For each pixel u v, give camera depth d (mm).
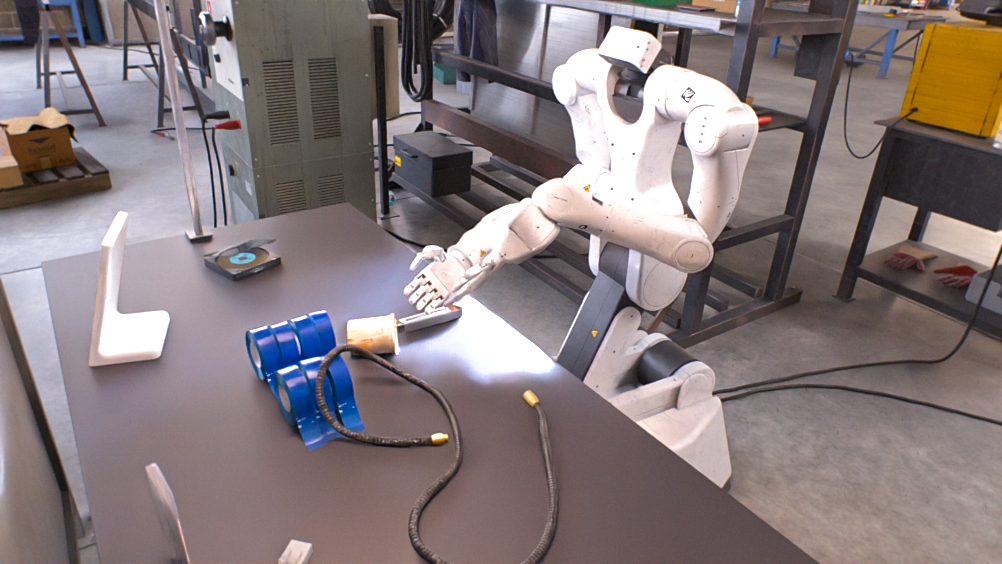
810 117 2656
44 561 1209
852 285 3129
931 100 2722
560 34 3430
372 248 1817
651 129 1376
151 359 1316
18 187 3771
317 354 1283
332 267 1707
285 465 1075
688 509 1023
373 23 3434
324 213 2026
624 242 1369
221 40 2950
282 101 2989
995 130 2587
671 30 12110
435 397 1247
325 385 1146
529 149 3347
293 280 1637
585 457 1118
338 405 1162
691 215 2573
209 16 2706
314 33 2910
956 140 2581
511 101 3868
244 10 2717
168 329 1419
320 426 1147
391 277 1670
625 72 1402
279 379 1147
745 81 2272
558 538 965
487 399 1248
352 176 3282
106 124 5367
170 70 1635
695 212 1333
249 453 1096
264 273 1664
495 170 4679
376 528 968
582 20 3281
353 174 3281
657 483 1070
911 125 2774
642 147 1411
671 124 1395
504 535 966
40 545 1213
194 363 1313
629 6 2483
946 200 2728
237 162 3224
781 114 2767
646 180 1470
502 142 3535
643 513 1013
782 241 2889
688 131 1263
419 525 977
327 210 2048
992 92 2536
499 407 1228
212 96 5787
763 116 2728
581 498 1036
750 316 2923
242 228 1904
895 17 8475
